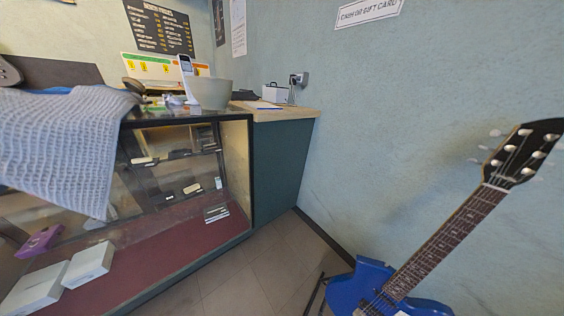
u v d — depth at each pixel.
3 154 0.220
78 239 0.736
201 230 0.867
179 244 0.776
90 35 1.222
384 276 0.467
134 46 1.424
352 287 0.538
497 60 0.327
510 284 0.395
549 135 0.265
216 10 1.488
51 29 1.088
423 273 0.396
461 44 0.362
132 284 0.599
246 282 0.776
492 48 0.328
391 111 0.527
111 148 0.309
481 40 0.336
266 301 0.711
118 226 0.826
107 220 0.338
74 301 0.529
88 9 1.156
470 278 0.462
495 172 0.301
